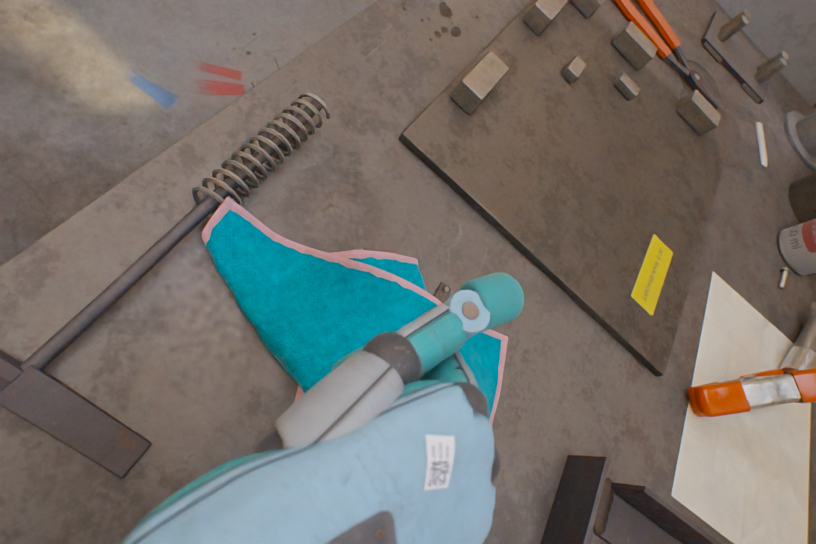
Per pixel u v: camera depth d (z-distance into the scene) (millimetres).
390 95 397
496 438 336
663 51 618
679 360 448
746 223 585
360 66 394
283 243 309
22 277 246
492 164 409
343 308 302
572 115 483
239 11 1374
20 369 223
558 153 453
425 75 423
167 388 258
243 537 102
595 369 398
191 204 296
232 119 327
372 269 308
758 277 556
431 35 444
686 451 412
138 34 1215
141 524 107
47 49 1105
